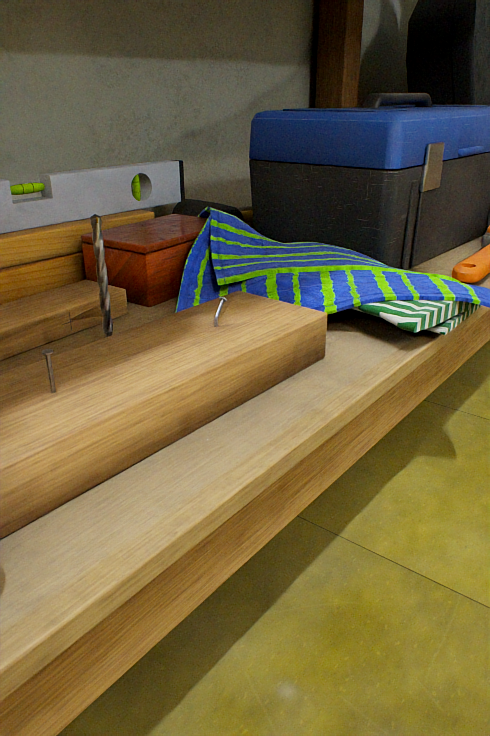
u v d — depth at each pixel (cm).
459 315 53.0
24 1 66.4
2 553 28.0
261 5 96.4
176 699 39.4
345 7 102.9
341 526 55.1
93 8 73.2
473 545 52.7
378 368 46.6
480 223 87.0
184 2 84.0
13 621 24.4
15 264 60.8
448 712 38.5
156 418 34.9
